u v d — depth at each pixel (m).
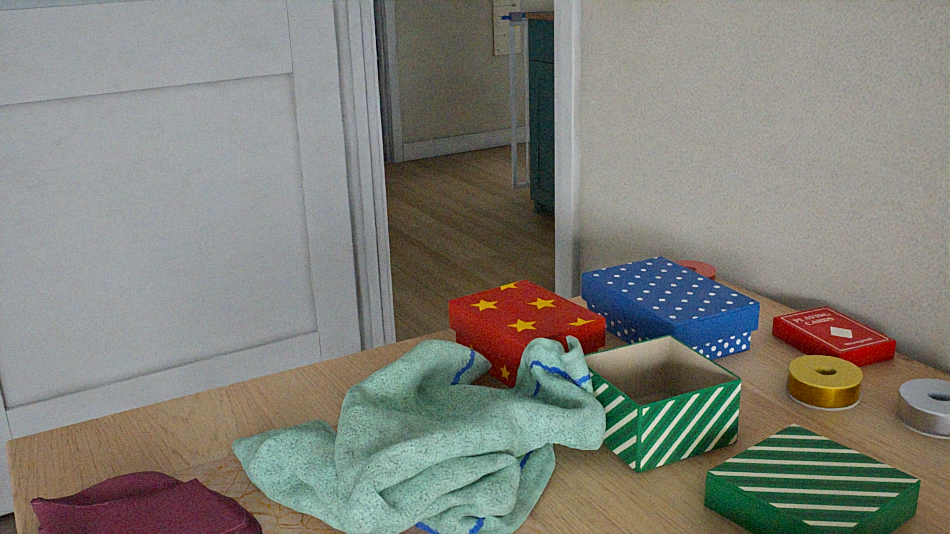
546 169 3.688
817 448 0.640
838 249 0.903
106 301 1.895
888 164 0.833
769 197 0.971
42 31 1.680
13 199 1.746
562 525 0.613
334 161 2.062
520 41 4.934
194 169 1.915
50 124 1.744
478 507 0.592
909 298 0.841
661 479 0.660
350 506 0.566
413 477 0.592
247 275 2.044
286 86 1.969
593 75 1.201
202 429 0.749
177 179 1.902
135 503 0.616
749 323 0.841
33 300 1.817
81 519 0.597
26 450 0.724
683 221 1.101
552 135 3.601
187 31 1.817
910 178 0.816
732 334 0.835
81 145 1.784
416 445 0.586
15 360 1.831
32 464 0.704
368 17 2.053
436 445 0.590
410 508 0.571
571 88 1.227
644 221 1.167
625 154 1.174
